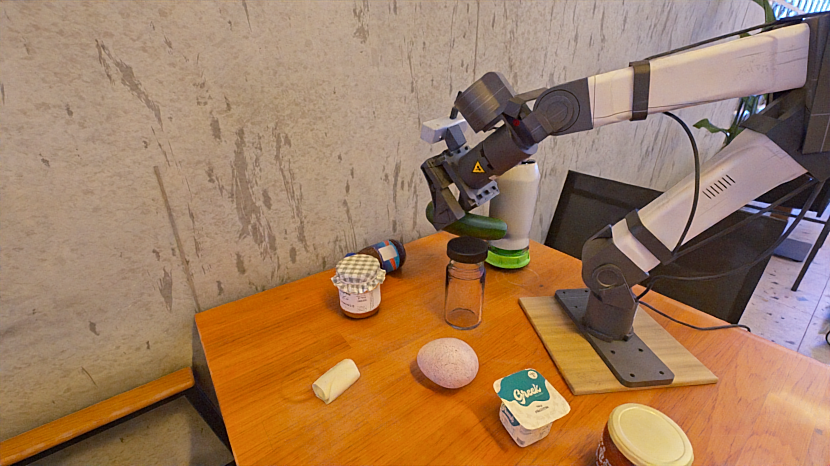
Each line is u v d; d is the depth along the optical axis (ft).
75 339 1.640
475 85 1.476
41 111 1.343
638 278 1.477
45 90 1.331
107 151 1.495
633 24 3.703
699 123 5.420
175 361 1.952
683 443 1.017
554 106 1.346
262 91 1.780
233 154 1.793
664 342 1.678
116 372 1.790
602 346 1.605
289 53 1.799
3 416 1.571
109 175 1.524
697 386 1.481
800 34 1.036
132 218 1.623
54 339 1.593
